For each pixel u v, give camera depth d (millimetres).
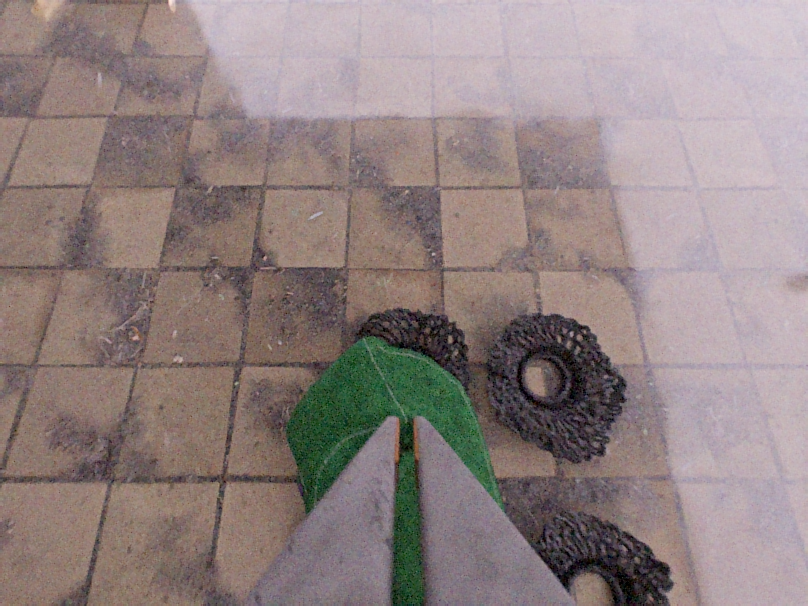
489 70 302
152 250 249
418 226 256
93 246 250
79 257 248
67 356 226
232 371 224
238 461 208
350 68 302
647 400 219
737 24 320
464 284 242
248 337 231
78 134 280
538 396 216
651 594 184
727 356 228
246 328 232
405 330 225
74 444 210
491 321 234
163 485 204
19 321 233
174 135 280
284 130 282
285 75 299
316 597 75
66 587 189
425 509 101
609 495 203
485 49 309
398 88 295
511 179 268
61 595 188
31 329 232
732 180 269
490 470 188
